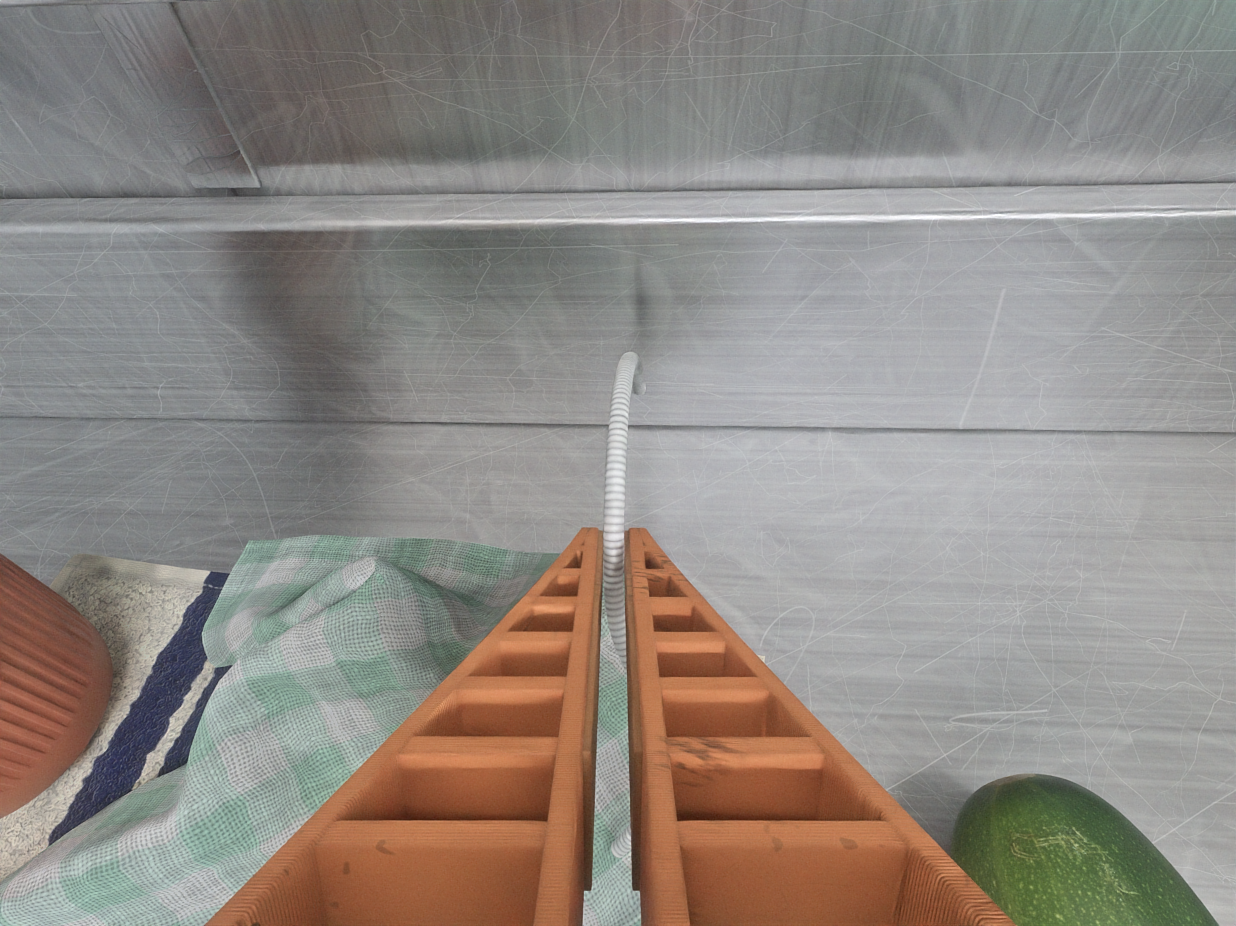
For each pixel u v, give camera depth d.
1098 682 0.222
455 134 0.214
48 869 0.173
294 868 0.062
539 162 0.220
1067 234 0.209
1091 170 0.211
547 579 0.129
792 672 0.229
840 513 0.264
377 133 0.215
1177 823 0.197
